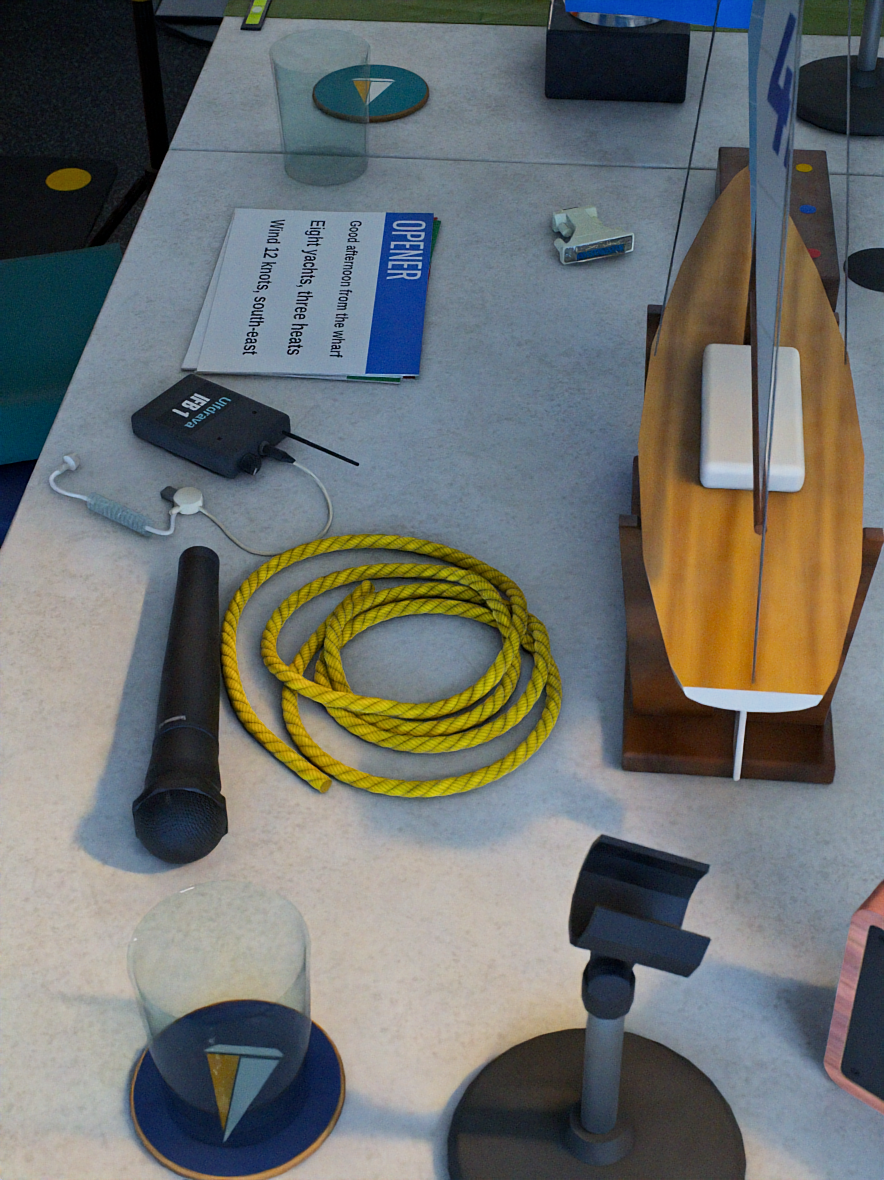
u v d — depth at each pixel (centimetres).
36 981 90.8
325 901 94.2
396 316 132.6
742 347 100.2
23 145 311.1
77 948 92.2
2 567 113.6
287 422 121.5
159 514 117.2
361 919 93.4
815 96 154.5
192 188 147.2
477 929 92.8
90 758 101.7
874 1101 84.7
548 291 135.7
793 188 139.3
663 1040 87.9
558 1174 80.7
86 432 123.7
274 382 127.6
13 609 110.8
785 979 90.4
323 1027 88.6
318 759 100.4
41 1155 83.7
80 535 115.8
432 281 136.9
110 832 97.8
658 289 135.8
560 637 108.5
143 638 108.8
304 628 109.3
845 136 152.4
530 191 146.4
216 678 102.7
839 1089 85.8
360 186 147.2
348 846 96.9
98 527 116.3
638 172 148.4
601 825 97.8
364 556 114.0
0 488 153.1
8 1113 85.3
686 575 88.7
